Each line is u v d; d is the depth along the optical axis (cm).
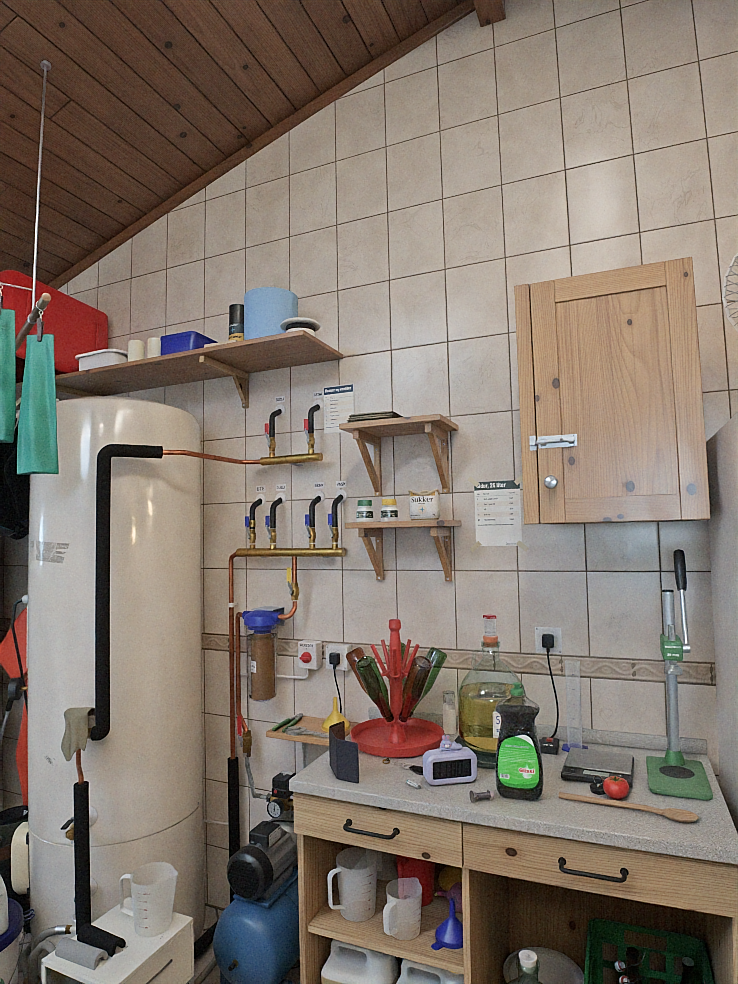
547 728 177.1
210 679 229.6
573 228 183.9
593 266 180.9
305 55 205.2
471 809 133.0
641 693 168.8
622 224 178.0
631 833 119.7
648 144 176.1
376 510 205.5
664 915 161.5
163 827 187.5
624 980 148.0
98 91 194.5
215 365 211.0
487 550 189.2
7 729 275.8
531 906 176.0
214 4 178.4
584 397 154.0
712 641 162.3
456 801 137.3
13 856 188.3
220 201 241.4
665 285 147.1
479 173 197.3
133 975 139.7
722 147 167.8
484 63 198.7
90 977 137.3
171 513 198.0
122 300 260.5
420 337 202.5
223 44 192.1
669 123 173.9
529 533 184.2
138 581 188.0
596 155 182.2
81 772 168.2
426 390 200.6
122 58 186.1
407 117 209.3
